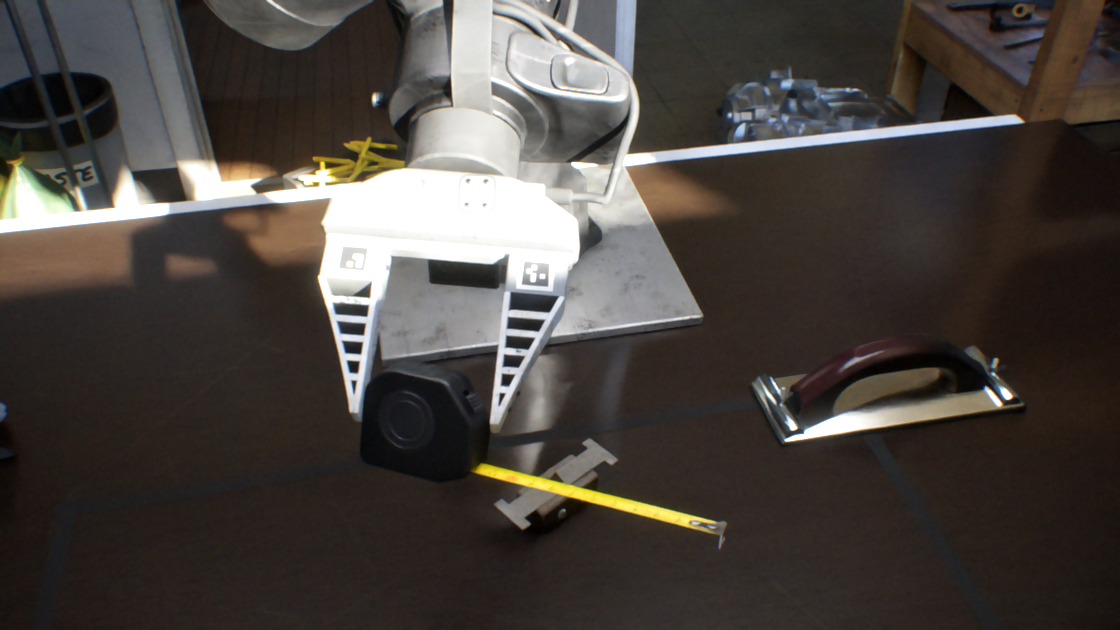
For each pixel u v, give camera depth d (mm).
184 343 938
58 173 2124
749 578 717
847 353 831
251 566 727
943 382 869
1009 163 1217
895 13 3584
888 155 1234
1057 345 931
